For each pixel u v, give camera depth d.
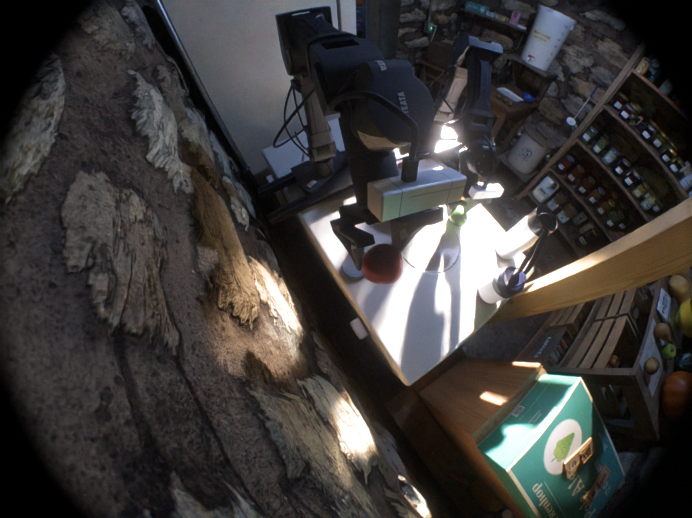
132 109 0.140
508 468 0.228
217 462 0.089
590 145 0.884
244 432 0.127
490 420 0.361
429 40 1.358
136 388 0.070
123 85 0.131
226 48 0.440
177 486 0.052
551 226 0.383
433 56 1.339
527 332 1.222
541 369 0.392
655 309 0.367
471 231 0.594
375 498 0.225
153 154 0.177
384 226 0.611
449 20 1.184
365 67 0.114
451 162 1.865
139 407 0.065
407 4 0.986
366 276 0.295
